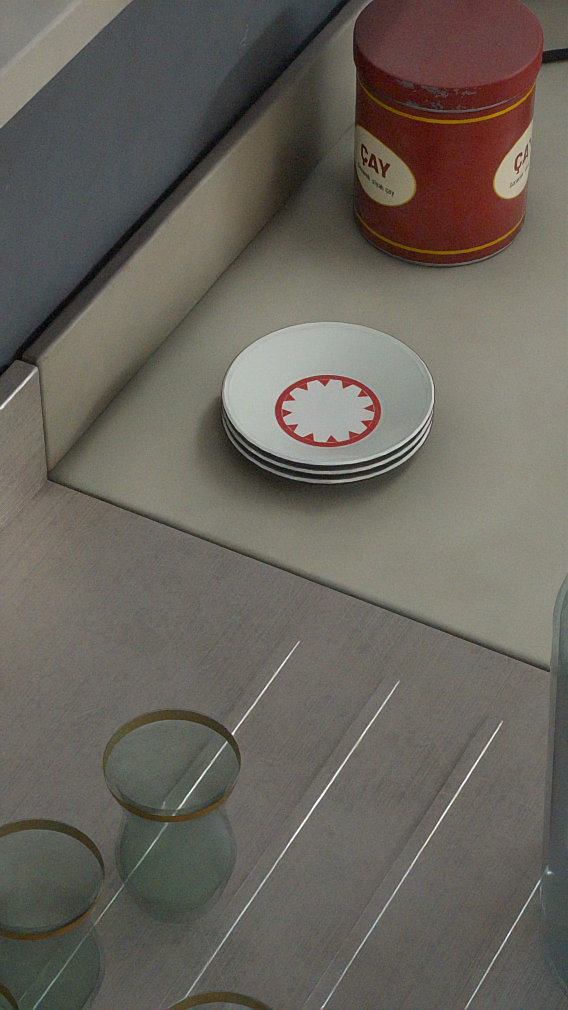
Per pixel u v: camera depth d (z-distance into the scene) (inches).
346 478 53.20
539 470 54.40
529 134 58.14
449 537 52.99
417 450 53.86
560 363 56.82
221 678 50.24
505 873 46.90
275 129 58.82
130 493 53.90
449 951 45.68
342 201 60.90
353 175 61.61
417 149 56.94
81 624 51.26
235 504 53.67
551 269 59.12
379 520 53.34
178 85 55.03
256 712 49.63
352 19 60.77
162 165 55.64
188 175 56.44
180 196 55.89
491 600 51.73
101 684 50.13
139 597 51.78
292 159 60.30
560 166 61.87
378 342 55.55
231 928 45.96
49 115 50.35
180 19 54.06
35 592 51.87
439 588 51.96
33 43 32.46
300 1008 44.82
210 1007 44.83
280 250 59.60
